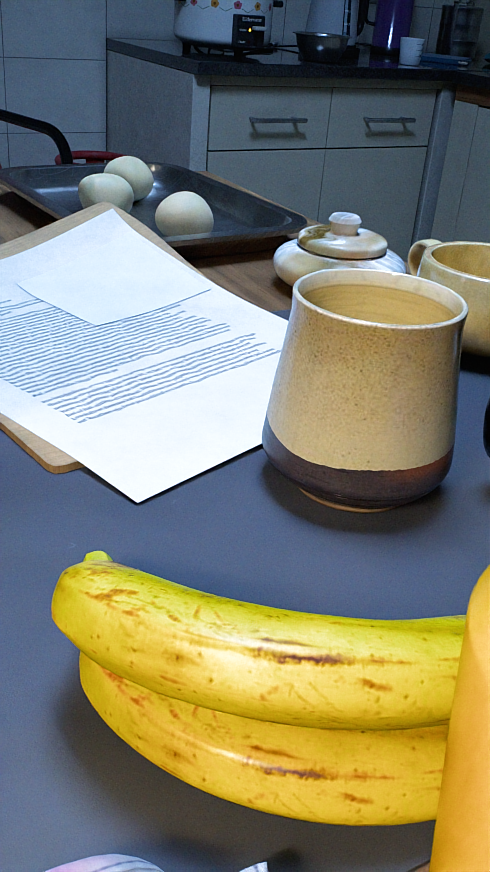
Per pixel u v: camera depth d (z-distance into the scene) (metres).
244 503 0.374
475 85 2.317
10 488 0.370
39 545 0.336
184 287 0.591
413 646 0.213
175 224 0.699
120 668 0.220
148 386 0.461
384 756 0.221
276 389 0.367
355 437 0.342
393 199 2.556
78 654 0.284
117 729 0.239
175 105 2.177
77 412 0.428
